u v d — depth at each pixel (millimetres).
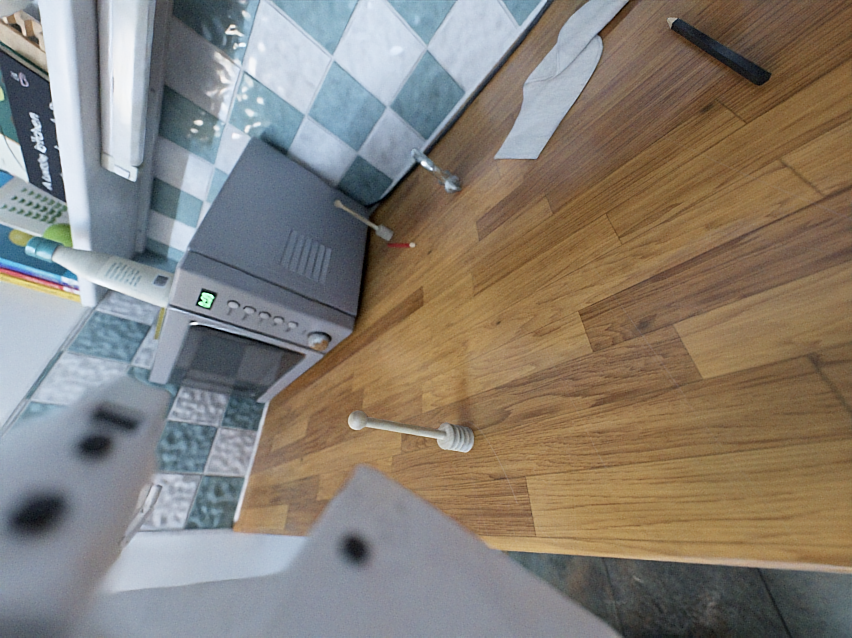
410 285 429
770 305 145
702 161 191
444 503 252
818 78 161
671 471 152
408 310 409
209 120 532
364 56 462
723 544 131
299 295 452
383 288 496
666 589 757
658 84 234
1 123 480
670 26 240
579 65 310
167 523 599
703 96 204
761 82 179
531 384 228
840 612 575
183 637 1249
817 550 113
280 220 488
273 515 518
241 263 413
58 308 633
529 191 305
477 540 77
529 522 195
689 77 217
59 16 284
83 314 649
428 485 272
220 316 445
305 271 478
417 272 426
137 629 1184
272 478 585
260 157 518
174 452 650
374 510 58
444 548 61
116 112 383
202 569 608
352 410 432
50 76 323
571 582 910
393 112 528
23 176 551
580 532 172
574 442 191
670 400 162
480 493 229
